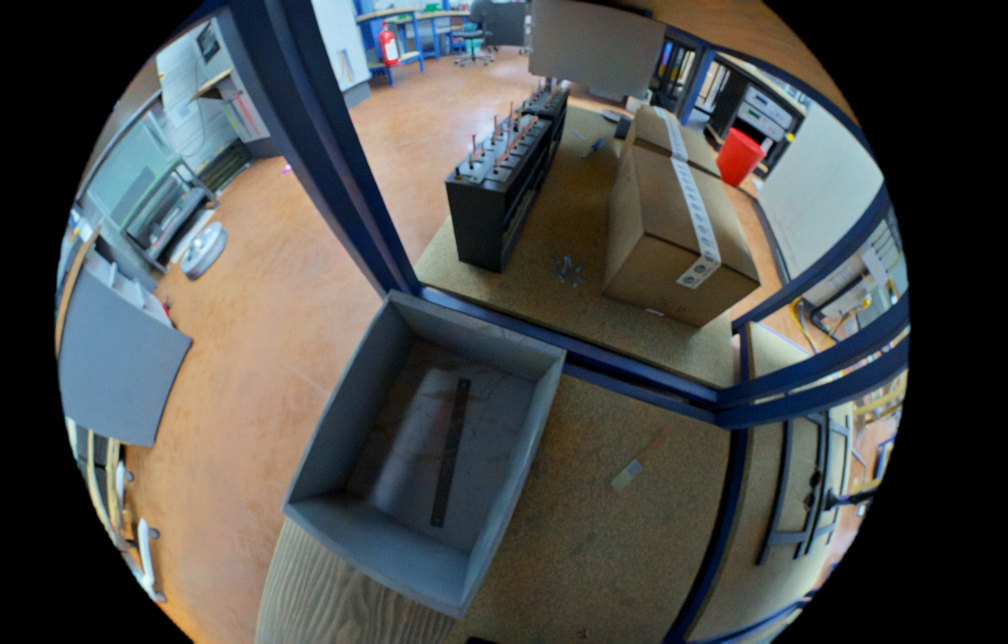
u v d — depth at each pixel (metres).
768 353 0.473
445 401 0.475
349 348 0.716
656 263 0.413
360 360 0.359
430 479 0.412
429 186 1.043
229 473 0.530
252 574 0.382
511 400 0.471
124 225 0.537
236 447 0.571
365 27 1.815
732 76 0.868
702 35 0.400
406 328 0.475
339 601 0.290
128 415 0.389
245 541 0.434
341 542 0.239
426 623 0.281
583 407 0.461
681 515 0.346
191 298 0.869
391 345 0.439
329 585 0.305
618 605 0.278
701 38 0.472
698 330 0.518
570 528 0.364
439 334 0.450
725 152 0.999
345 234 0.329
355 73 1.552
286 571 0.306
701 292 0.417
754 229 0.935
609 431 0.438
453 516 0.382
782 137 0.828
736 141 0.875
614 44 0.565
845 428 0.285
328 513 0.290
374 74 2.508
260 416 0.622
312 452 0.294
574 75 0.756
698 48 0.738
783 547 0.222
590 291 0.574
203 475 0.511
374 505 0.389
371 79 2.456
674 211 0.396
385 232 0.411
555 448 0.431
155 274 1.046
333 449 0.344
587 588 0.306
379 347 0.402
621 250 0.477
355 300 0.790
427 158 1.165
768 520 0.282
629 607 0.271
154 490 0.422
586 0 0.548
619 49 0.575
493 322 0.573
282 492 0.524
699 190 0.438
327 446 0.327
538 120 0.527
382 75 2.467
